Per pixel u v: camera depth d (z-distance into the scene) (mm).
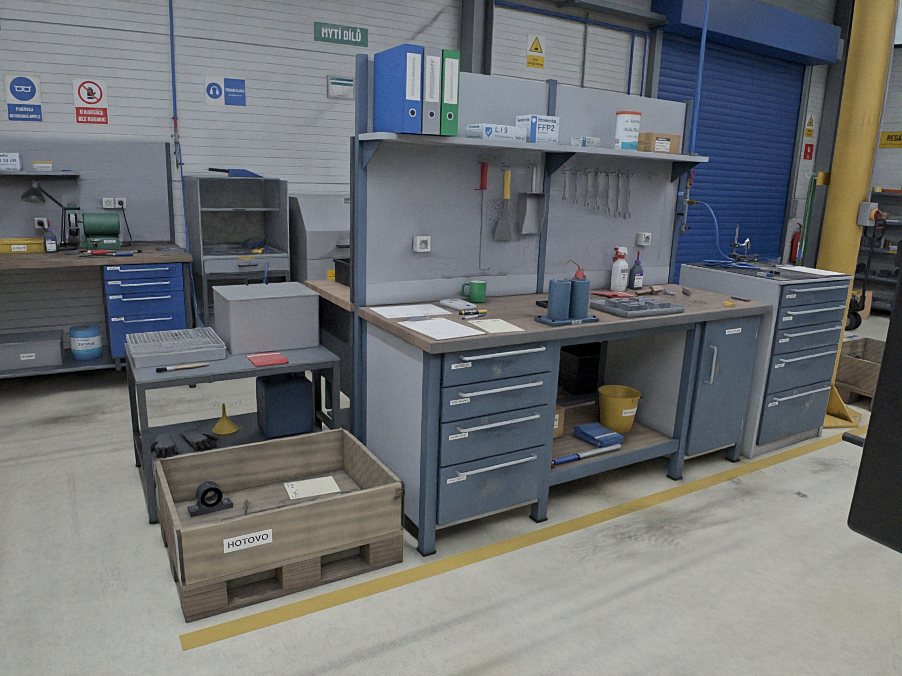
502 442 2570
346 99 5105
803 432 3772
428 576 2395
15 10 3896
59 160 4218
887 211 7914
